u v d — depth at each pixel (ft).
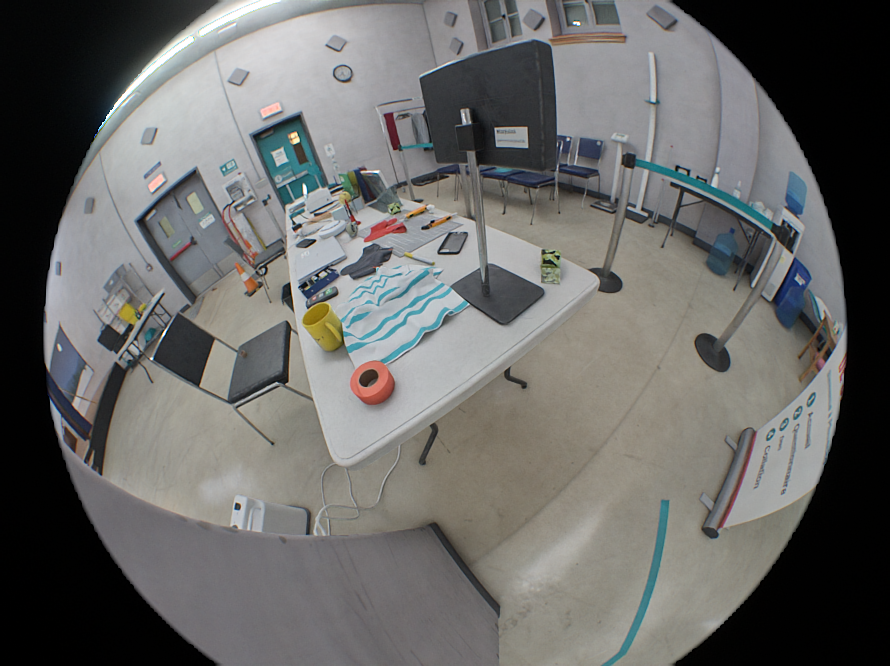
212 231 9.908
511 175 7.955
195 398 5.004
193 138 5.757
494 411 3.684
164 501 2.693
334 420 1.364
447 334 1.683
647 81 3.733
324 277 2.432
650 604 1.131
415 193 13.054
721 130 2.528
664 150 5.179
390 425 1.293
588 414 3.305
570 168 7.977
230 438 3.975
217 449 3.795
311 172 8.037
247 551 0.402
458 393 1.374
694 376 3.126
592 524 2.257
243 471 3.429
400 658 0.407
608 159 7.420
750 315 3.427
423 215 3.364
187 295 10.078
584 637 1.154
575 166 8.233
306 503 3.012
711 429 2.425
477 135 0.973
